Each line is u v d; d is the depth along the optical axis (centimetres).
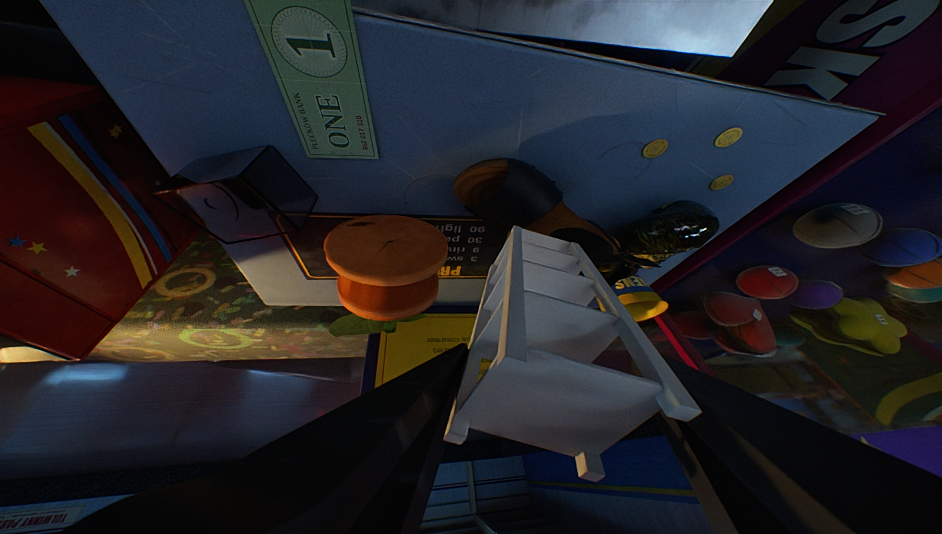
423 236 34.9
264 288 49.0
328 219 37.1
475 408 6.4
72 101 32.2
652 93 27.4
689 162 34.5
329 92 25.0
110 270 37.5
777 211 49.1
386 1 25.1
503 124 28.7
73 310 33.6
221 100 24.8
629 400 5.7
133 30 20.6
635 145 31.9
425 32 22.2
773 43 50.7
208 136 27.2
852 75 41.3
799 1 47.6
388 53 23.0
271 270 45.0
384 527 5.5
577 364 5.4
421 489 6.2
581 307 7.8
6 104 28.5
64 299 32.6
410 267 30.7
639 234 37.8
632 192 37.8
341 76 24.0
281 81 23.9
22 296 29.0
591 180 35.5
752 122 30.8
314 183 32.5
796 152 34.6
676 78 26.5
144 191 41.6
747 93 28.2
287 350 72.7
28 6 62.7
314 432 5.2
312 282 48.7
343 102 25.7
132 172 39.7
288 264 44.2
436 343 52.6
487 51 23.5
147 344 63.1
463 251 45.0
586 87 26.4
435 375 7.1
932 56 35.0
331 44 22.2
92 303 35.5
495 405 6.2
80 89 33.7
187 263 71.6
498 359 5.2
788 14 48.9
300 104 25.5
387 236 33.9
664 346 97.8
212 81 23.6
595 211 40.2
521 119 28.4
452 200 36.3
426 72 24.4
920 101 35.7
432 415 7.2
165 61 22.3
